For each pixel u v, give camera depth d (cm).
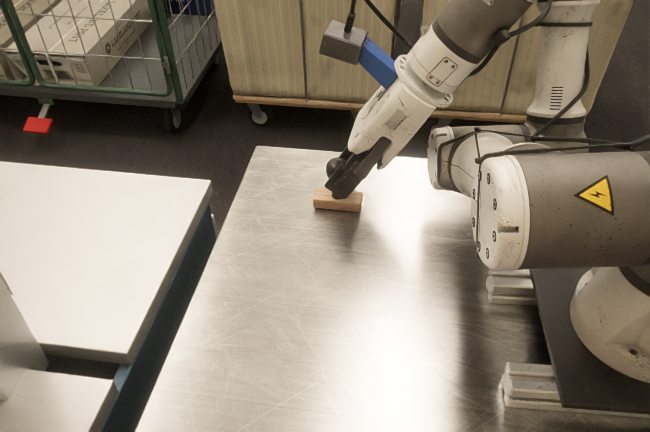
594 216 42.6
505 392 55.1
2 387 56.0
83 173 83.0
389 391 56.6
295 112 241.9
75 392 57.3
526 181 43.1
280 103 221.5
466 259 69.1
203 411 55.5
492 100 203.9
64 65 215.9
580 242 43.2
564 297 60.0
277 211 76.1
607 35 181.6
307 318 63.2
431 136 70.0
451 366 58.5
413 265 68.6
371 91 209.0
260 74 211.8
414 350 59.9
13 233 74.2
